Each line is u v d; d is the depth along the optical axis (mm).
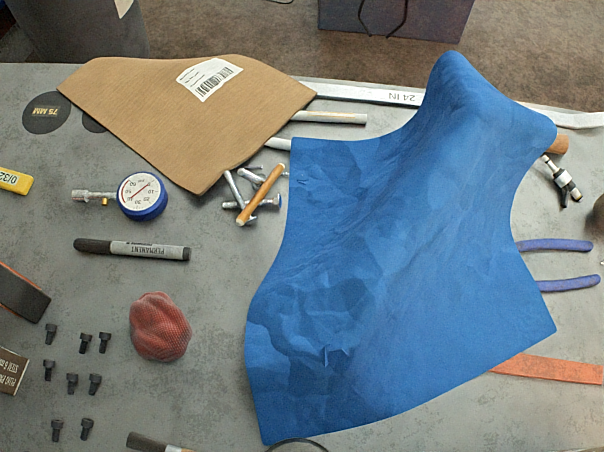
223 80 673
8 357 482
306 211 597
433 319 525
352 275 462
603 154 645
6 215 604
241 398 515
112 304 557
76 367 525
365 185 576
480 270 556
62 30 1454
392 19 1839
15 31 1773
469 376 519
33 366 524
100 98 670
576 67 1883
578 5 2054
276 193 617
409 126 587
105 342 531
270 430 493
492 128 457
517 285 556
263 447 493
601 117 646
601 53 1926
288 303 476
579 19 2012
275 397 487
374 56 1879
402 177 497
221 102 660
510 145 483
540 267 576
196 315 553
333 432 500
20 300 503
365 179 583
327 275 475
